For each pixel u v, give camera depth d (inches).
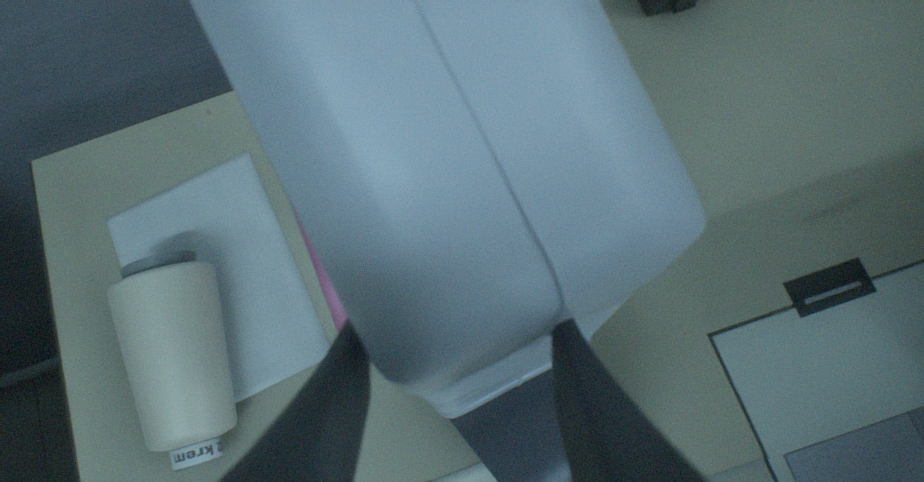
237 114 21.25
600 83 4.66
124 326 17.44
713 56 20.07
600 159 4.59
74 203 20.96
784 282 17.97
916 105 18.97
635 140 4.67
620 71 4.84
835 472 16.53
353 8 4.57
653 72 20.13
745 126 19.34
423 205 4.53
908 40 19.56
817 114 19.21
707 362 17.59
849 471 16.50
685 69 20.05
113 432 18.74
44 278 35.67
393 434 17.92
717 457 16.91
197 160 20.93
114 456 18.55
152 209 20.59
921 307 17.41
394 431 17.94
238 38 4.88
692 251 18.47
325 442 4.20
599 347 17.99
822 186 18.60
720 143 19.27
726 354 17.60
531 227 4.53
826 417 16.91
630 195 4.59
